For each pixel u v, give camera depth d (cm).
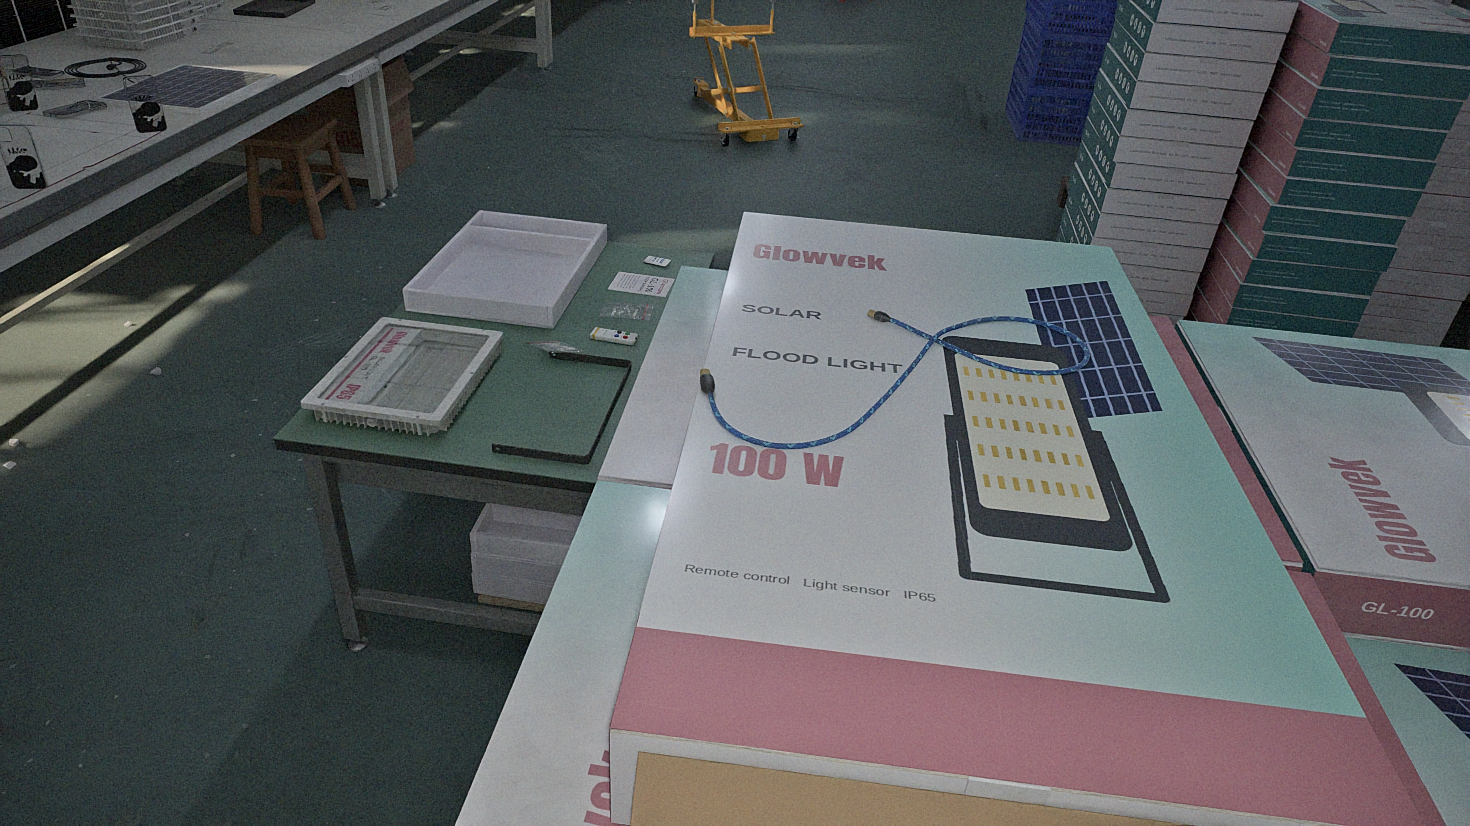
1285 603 74.1
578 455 180.7
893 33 787.0
